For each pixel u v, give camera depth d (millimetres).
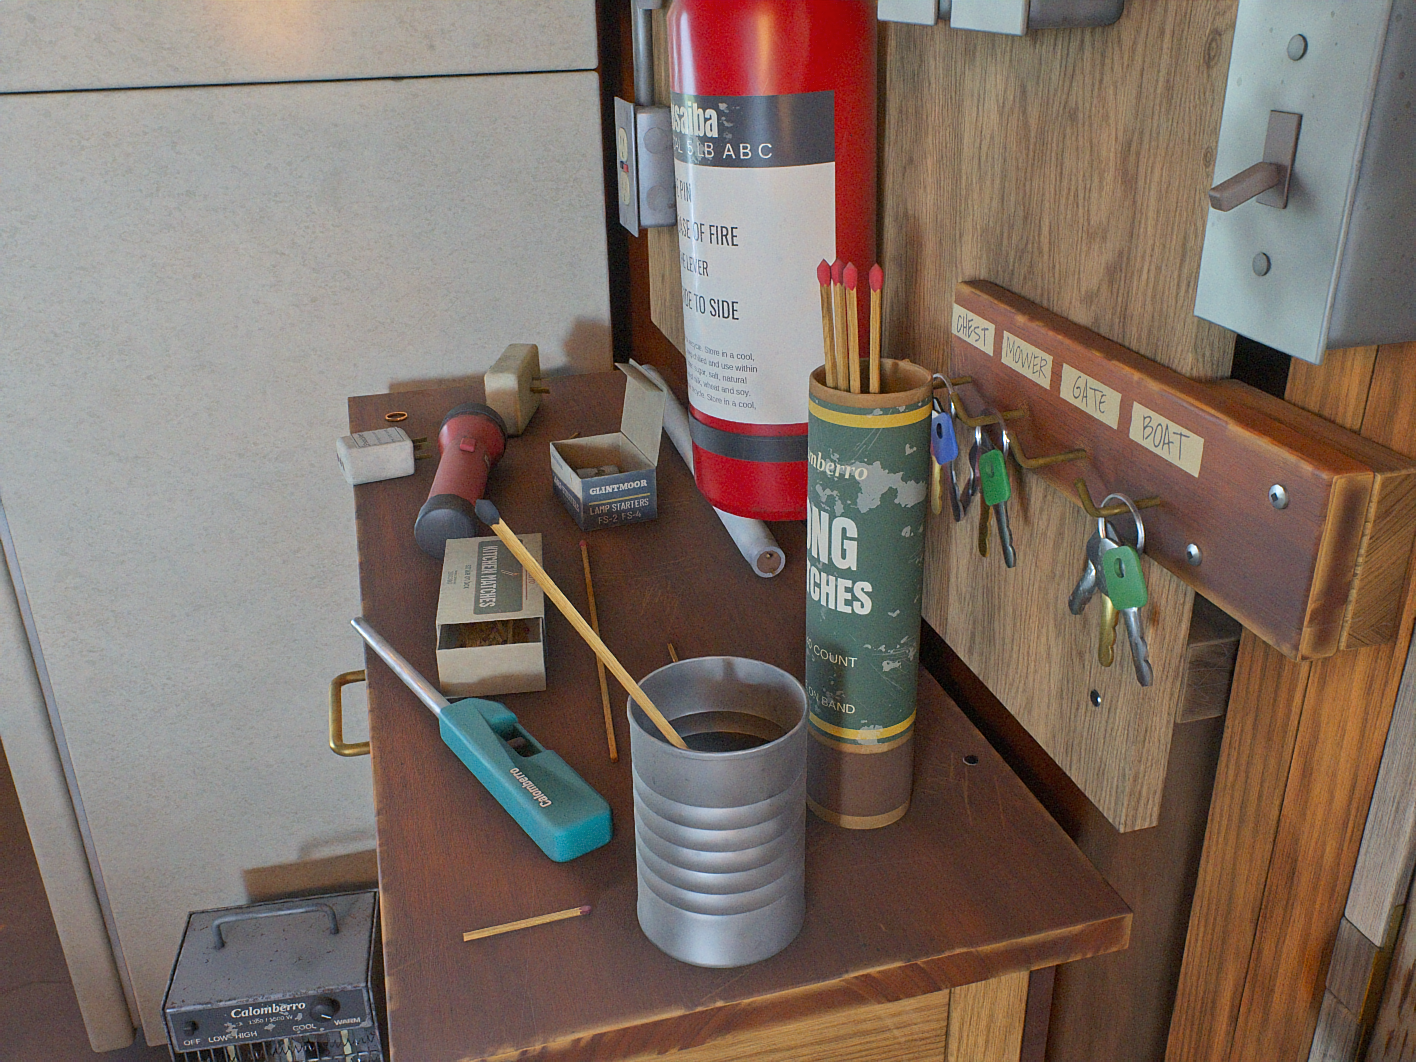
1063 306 535
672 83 656
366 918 1404
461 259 1310
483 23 1227
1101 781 554
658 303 1269
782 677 556
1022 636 608
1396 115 336
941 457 590
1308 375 428
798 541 935
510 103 1263
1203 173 437
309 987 1311
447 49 1228
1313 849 454
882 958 549
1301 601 391
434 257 1302
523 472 1068
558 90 1270
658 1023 521
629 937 563
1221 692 527
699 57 625
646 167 1127
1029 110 541
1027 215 554
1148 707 519
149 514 1328
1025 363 537
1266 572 405
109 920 1519
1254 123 371
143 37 1155
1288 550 394
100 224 1207
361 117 1231
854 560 568
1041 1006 593
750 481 709
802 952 553
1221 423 418
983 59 574
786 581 877
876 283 513
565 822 604
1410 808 407
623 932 566
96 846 1464
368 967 1339
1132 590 450
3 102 1146
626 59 1401
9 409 1250
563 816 608
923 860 607
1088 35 492
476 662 735
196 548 1356
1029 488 583
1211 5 422
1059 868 600
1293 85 354
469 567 823
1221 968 519
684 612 838
